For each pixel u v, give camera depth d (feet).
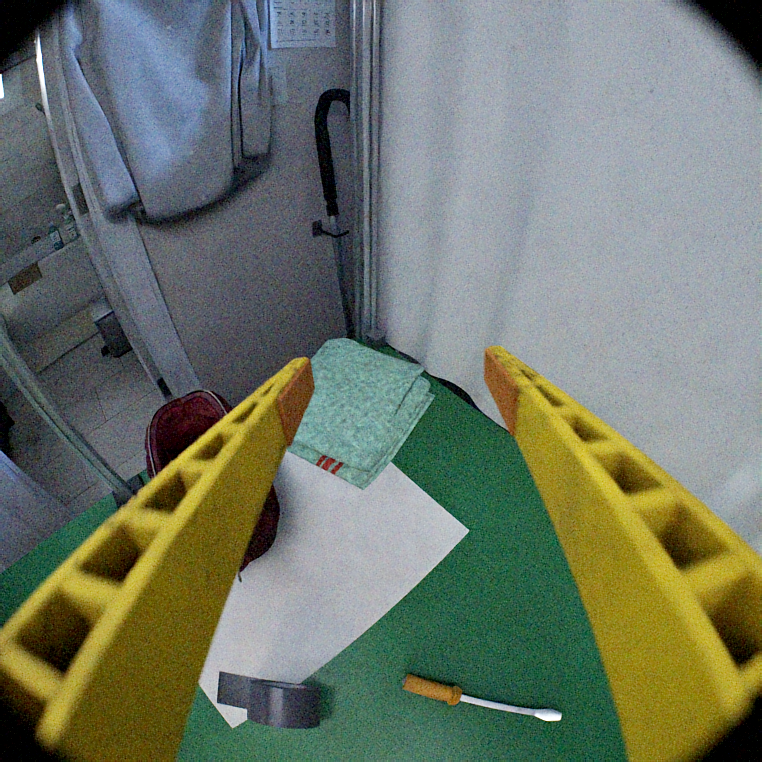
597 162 0.927
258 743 0.907
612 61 0.664
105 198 1.926
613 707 0.935
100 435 4.585
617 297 1.167
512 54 0.899
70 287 6.417
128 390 5.213
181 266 2.943
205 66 1.842
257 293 3.778
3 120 3.844
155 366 3.701
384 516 1.636
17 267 6.272
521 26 0.794
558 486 0.176
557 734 0.903
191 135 2.158
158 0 1.208
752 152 0.503
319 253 4.093
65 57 1.033
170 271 2.886
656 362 1.133
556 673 1.102
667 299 1.004
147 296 2.799
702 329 0.926
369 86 1.315
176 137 2.076
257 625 1.267
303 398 0.319
